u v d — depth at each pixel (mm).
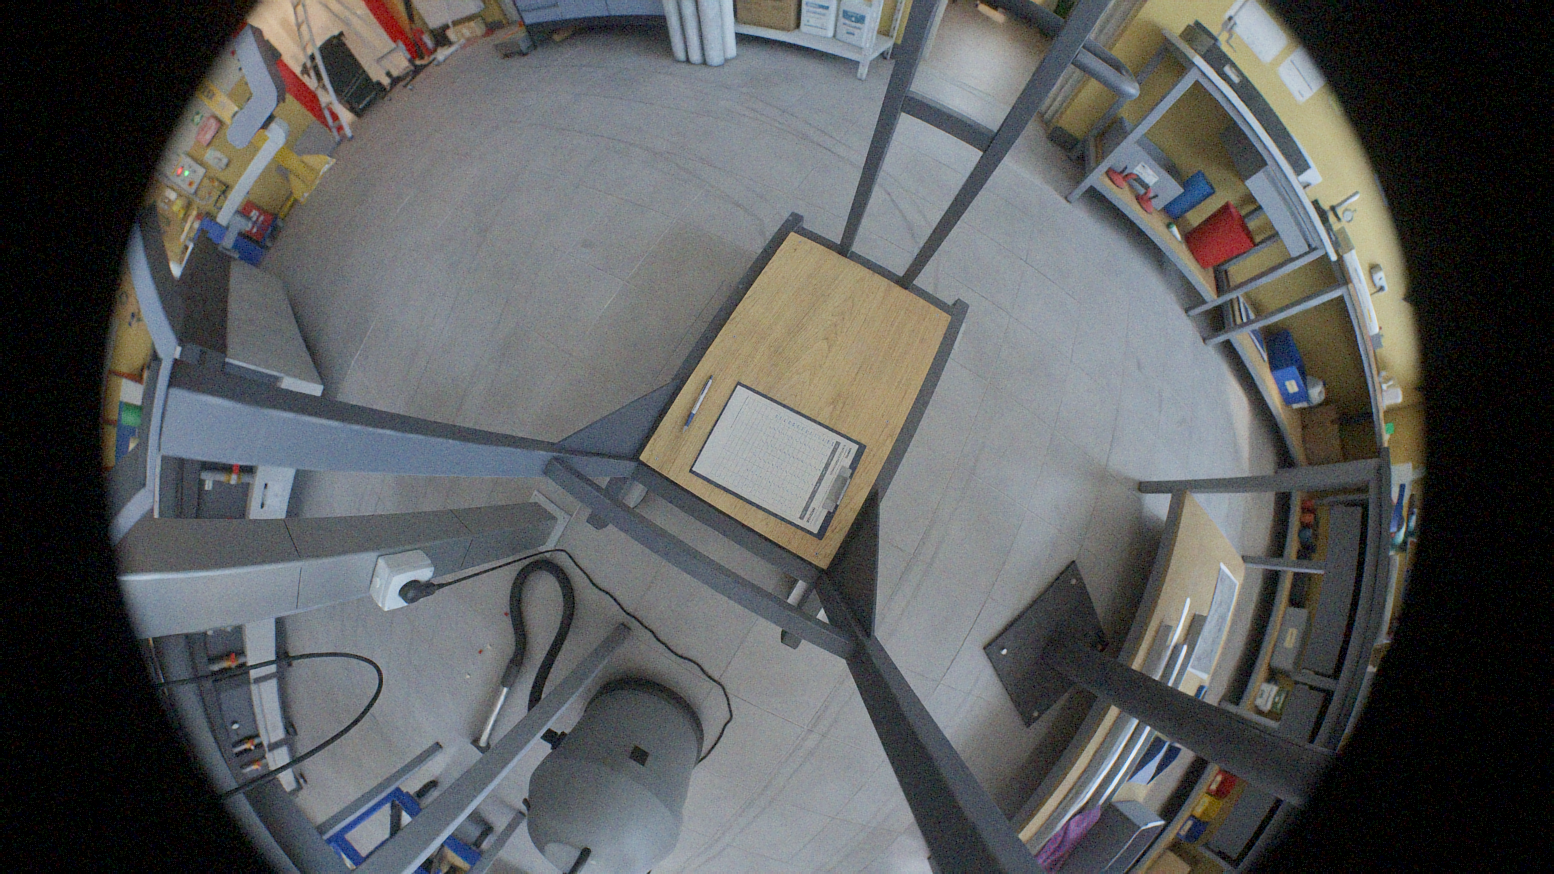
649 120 1045
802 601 610
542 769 379
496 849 427
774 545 609
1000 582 774
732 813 654
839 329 668
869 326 670
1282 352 623
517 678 713
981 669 732
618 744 465
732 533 611
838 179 984
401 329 893
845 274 691
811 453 622
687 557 340
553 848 263
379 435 148
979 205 982
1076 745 528
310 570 193
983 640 746
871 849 618
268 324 581
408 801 425
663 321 887
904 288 697
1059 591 752
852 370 653
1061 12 1232
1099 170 799
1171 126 588
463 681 700
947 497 813
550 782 353
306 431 97
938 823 110
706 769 683
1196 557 579
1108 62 173
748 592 334
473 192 1000
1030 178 1028
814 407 640
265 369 472
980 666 733
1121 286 949
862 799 662
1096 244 981
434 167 1057
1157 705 331
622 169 993
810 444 625
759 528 602
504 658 722
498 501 799
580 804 326
